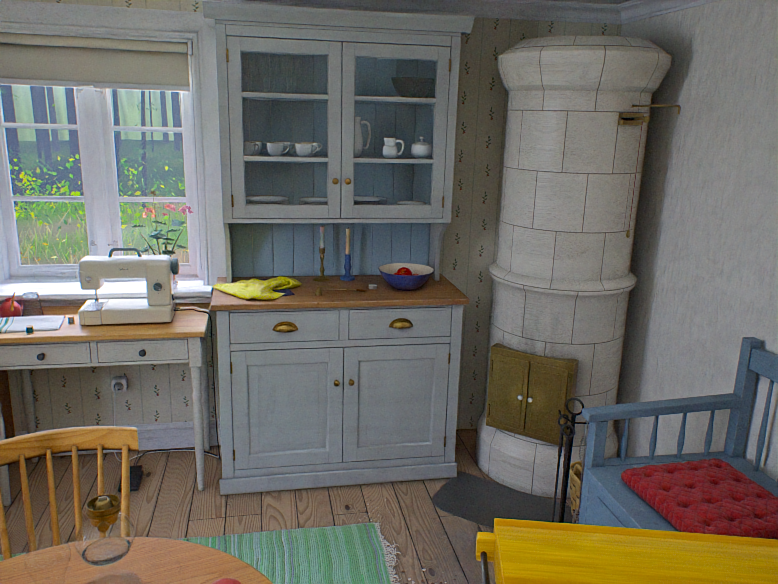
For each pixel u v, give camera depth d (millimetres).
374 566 2501
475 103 3182
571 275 2775
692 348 2733
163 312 2820
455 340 2963
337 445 2988
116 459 3216
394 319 2884
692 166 2711
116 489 2967
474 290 3423
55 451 1689
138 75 2943
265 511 2830
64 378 3162
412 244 3269
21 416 3171
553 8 3100
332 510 2849
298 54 2694
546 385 2865
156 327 2793
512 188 2859
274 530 2697
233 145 2733
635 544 1195
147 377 3232
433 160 2899
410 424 3029
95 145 3013
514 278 2873
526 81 2682
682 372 2801
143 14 2822
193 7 2863
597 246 2749
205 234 3094
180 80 2978
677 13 2794
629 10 3091
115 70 2922
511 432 3013
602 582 1095
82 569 1336
